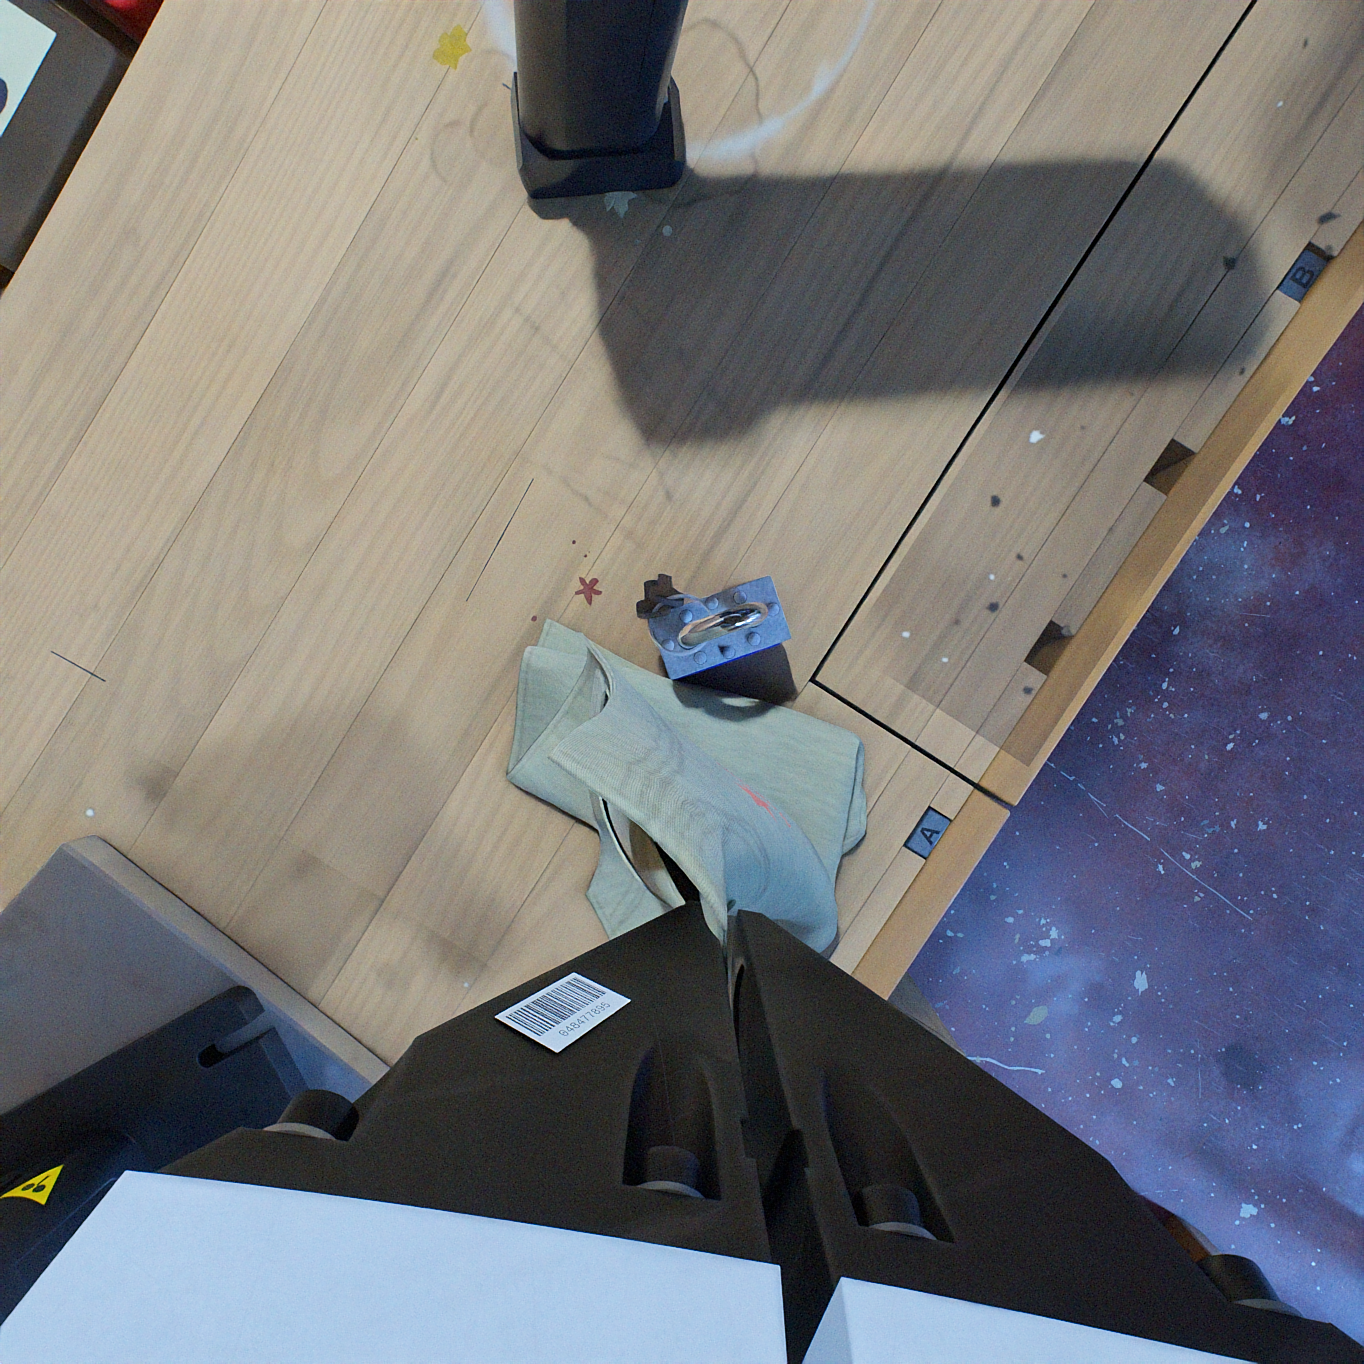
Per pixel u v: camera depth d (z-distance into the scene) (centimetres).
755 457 29.1
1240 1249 114.3
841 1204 5.1
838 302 28.8
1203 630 110.0
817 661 29.5
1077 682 29.5
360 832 29.8
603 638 29.4
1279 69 28.4
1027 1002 112.7
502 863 29.9
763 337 28.9
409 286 28.8
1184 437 29.0
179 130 28.6
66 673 29.6
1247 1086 113.2
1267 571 109.5
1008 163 28.5
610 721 14.5
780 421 29.0
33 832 29.9
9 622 29.5
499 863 29.9
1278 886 111.7
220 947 29.1
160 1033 27.5
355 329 28.9
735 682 29.5
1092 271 28.7
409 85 28.5
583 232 28.7
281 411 29.1
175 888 30.0
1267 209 28.6
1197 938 112.2
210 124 28.6
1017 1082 113.3
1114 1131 113.6
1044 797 111.2
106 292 28.9
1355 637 110.0
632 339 28.9
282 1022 28.4
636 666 29.1
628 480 29.2
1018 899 112.0
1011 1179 5.8
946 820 29.8
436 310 28.9
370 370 29.0
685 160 28.6
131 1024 28.5
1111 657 29.4
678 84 28.4
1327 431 108.6
